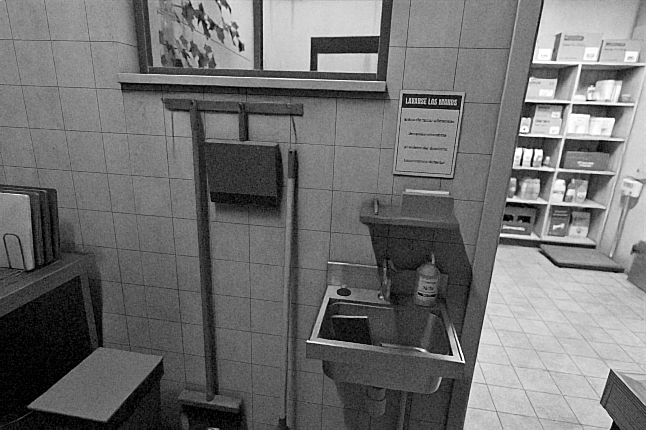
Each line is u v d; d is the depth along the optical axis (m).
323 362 1.085
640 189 3.531
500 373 2.188
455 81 1.099
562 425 1.837
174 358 1.573
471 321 1.291
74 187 1.416
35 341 1.677
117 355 1.454
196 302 1.474
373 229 1.269
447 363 0.958
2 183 1.464
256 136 1.244
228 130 1.254
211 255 1.402
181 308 1.494
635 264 3.435
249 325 1.463
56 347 1.666
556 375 2.191
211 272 1.423
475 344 1.313
